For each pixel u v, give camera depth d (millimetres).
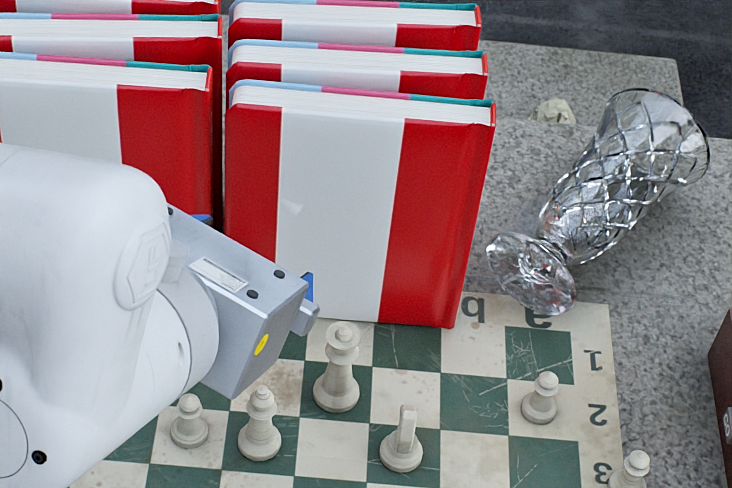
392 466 907
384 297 966
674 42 2381
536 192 1097
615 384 975
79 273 526
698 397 975
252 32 899
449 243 924
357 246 926
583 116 1593
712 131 2236
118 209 531
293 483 898
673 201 1104
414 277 949
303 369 960
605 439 943
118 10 898
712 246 1074
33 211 530
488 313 1008
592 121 1589
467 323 1000
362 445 922
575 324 1009
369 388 954
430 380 963
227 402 936
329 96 855
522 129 1144
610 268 1049
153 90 839
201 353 653
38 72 845
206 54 885
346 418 936
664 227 1084
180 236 710
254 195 894
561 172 1115
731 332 950
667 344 1005
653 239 1074
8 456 564
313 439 922
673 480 926
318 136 851
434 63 883
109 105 846
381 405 945
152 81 847
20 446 560
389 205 894
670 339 1008
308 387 950
